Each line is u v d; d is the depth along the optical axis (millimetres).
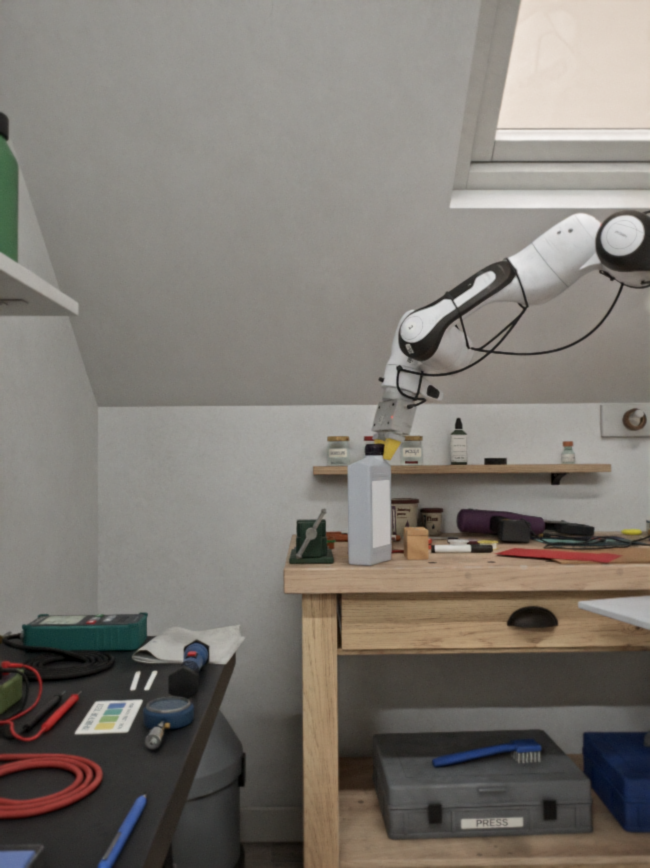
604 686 2061
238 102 1429
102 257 1691
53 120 1450
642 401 2083
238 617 2051
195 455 2063
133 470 2059
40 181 1547
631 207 1617
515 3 1403
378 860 1486
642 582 1451
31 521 1569
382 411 1574
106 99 1420
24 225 1543
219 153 1507
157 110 1438
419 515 2068
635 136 1623
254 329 1860
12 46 1345
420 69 1388
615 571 1451
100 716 909
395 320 1846
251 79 1397
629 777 1603
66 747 817
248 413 2069
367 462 1486
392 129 1475
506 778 1603
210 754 1699
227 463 2064
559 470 1977
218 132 1473
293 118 1454
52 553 1695
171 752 800
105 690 1014
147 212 1606
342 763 1952
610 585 1450
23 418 1530
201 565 2054
